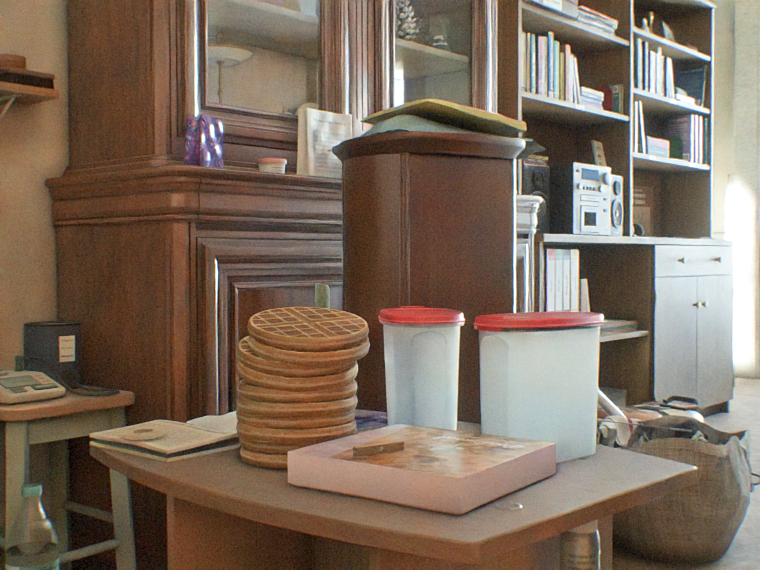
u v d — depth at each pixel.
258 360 1.315
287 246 2.090
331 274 2.211
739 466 2.192
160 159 1.973
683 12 4.445
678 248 3.898
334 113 2.292
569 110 3.513
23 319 2.153
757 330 5.566
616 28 3.712
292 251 2.097
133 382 1.996
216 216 1.942
